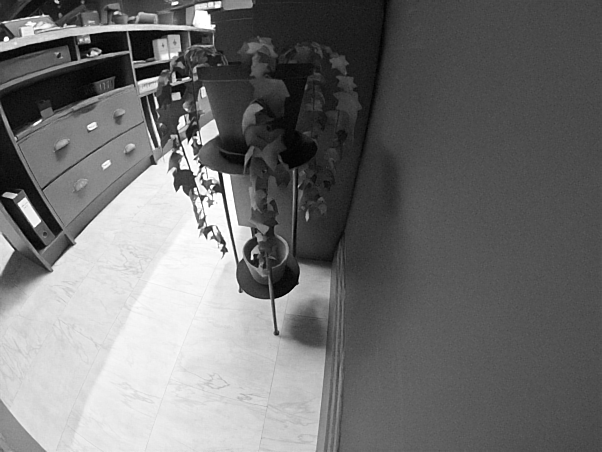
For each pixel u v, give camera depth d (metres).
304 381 0.593
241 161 0.356
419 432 0.125
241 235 1.057
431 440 0.107
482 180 0.125
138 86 1.226
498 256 0.104
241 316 0.752
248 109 0.226
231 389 0.557
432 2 0.166
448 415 0.104
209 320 0.727
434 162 0.200
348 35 0.420
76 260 0.834
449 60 0.157
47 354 0.471
